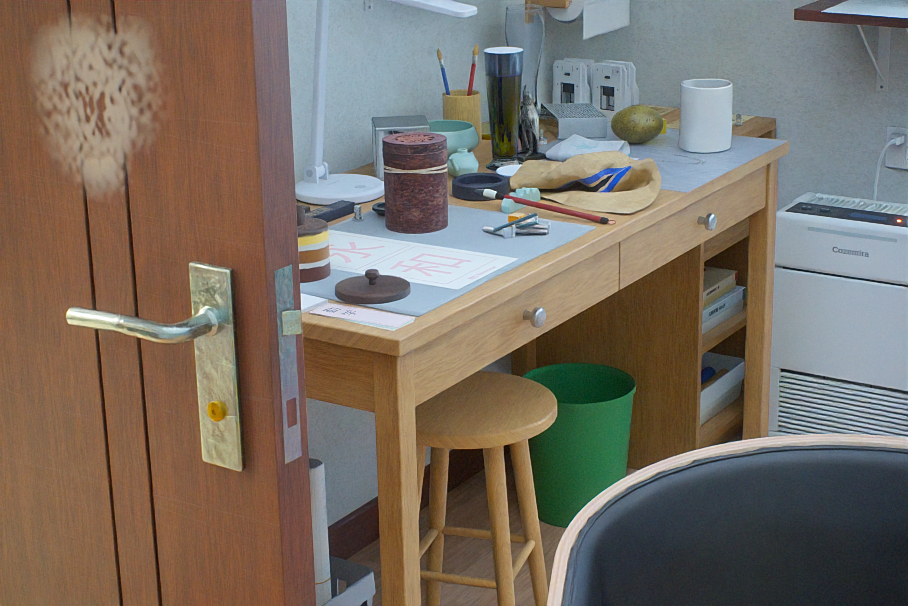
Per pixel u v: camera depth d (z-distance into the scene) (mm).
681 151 3204
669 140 3292
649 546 1529
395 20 3212
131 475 1665
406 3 2745
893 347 3456
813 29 3636
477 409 2847
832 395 3578
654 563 1533
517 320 2537
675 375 3582
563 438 3360
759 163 3168
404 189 2685
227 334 1529
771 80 3718
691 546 1548
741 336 3874
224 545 1616
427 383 2354
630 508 1519
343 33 3083
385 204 2727
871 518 1555
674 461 1561
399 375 2281
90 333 1645
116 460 1672
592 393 3545
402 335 2255
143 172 1547
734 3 3716
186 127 1502
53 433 1716
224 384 1548
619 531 1508
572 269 2659
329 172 3110
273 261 1500
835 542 1564
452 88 3411
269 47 1451
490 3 3483
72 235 1623
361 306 2373
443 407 2858
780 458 1561
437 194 2699
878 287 3439
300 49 2986
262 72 1449
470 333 2430
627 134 3243
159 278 1571
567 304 2662
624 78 3610
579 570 1449
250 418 1552
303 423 1571
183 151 1512
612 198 2852
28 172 1635
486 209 2845
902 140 3575
